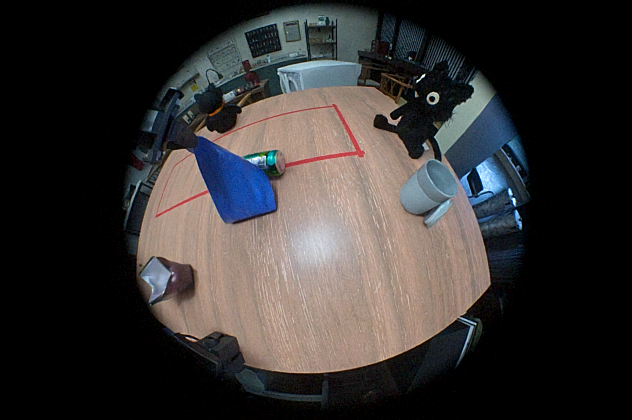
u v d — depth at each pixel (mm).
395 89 1525
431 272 196
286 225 250
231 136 402
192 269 206
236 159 178
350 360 136
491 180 1174
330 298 195
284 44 1071
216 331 146
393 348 139
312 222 251
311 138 346
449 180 167
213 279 202
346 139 339
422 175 170
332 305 189
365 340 155
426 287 185
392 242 228
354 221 248
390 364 439
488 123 251
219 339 119
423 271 199
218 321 160
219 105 312
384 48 972
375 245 228
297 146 335
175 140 68
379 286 198
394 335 152
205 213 268
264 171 253
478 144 436
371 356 136
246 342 147
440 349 266
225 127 389
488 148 474
